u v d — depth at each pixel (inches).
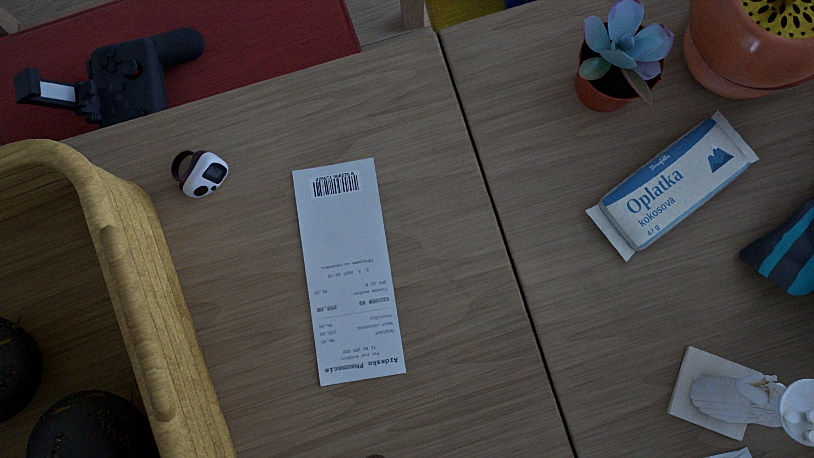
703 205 20.15
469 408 19.41
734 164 19.59
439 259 20.04
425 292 19.91
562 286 19.87
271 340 19.77
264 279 20.03
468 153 20.48
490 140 20.53
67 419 16.78
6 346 17.38
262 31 32.91
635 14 18.31
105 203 16.22
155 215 20.02
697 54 20.19
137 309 14.45
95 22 33.10
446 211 20.24
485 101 20.71
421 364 19.61
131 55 30.93
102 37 32.99
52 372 19.43
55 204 19.89
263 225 20.26
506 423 19.34
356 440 19.34
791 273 18.73
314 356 19.69
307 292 19.96
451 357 19.63
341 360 19.62
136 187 20.04
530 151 20.46
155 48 31.19
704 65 20.11
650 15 21.02
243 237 20.22
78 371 19.42
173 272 19.62
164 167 20.57
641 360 19.53
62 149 16.29
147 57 30.85
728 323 19.64
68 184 18.96
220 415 19.02
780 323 19.62
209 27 32.98
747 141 20.40
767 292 19.75
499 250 20.05
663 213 19.42
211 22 33.01
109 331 19.57
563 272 19.93
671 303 19.75
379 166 20.47
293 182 20.44
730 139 19.75
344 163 20.42
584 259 19.97
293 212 20.31
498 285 19.90
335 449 19.31
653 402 19.36
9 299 19.75
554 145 20.48
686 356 19.32
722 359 19.26
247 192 20.42
